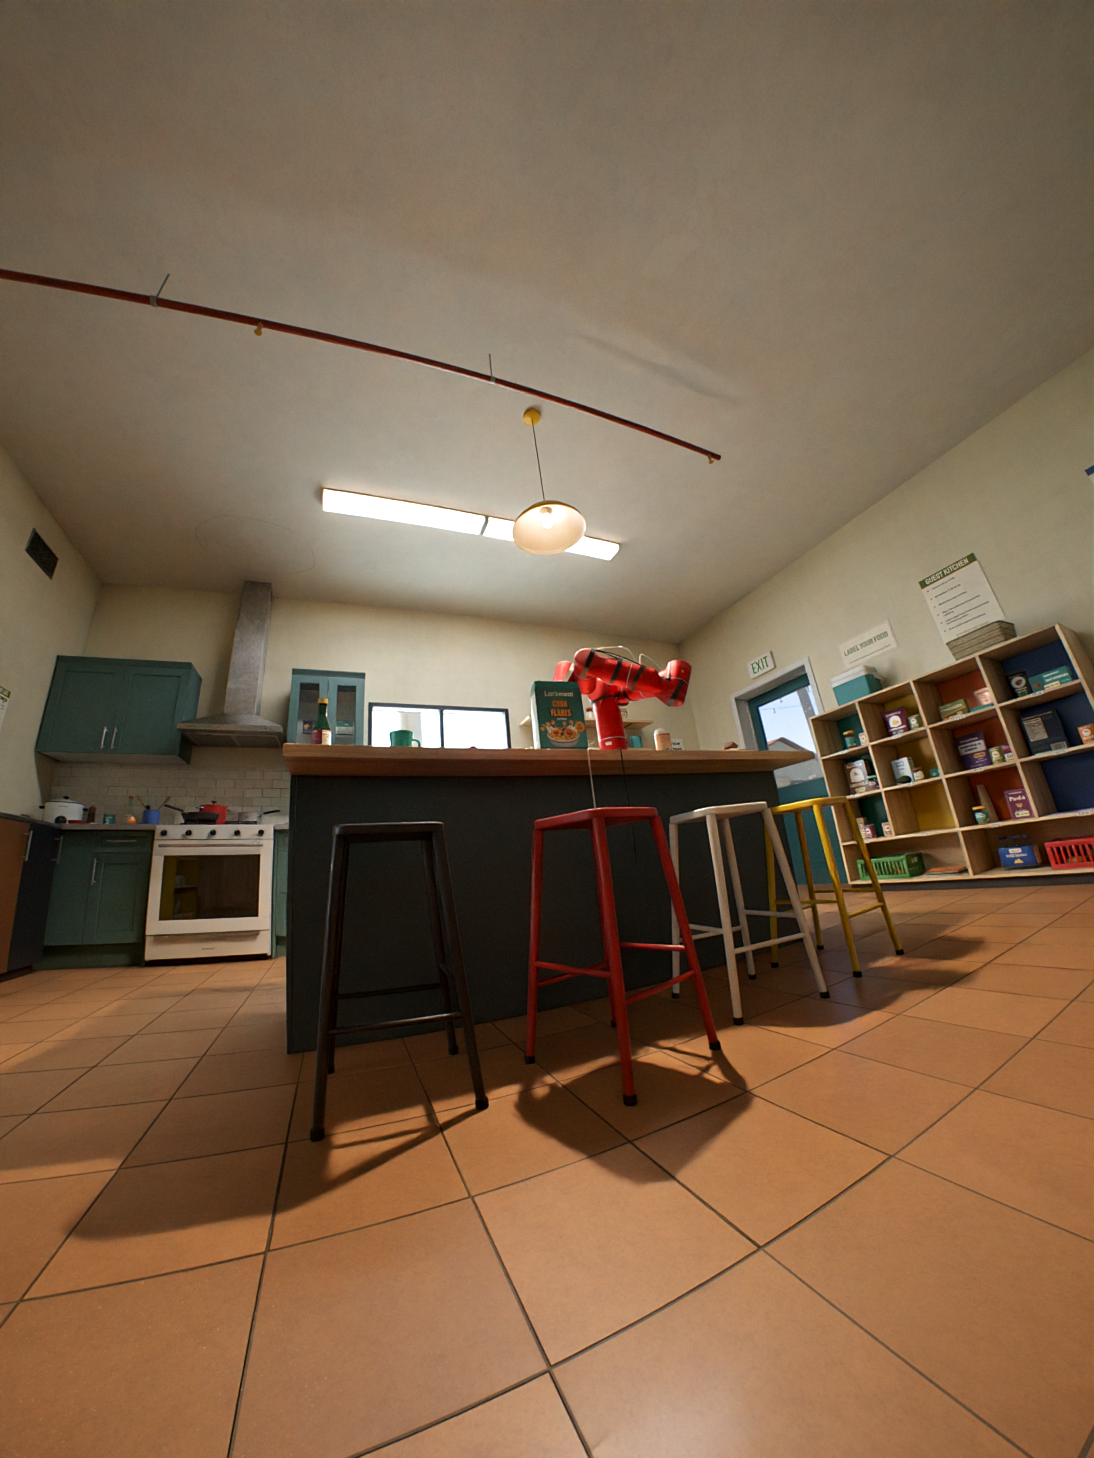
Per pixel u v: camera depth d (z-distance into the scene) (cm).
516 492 328.6
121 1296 42.1
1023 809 240.8
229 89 120.5
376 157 144.5
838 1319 35.7
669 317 212.3
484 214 166.3
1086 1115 54.2
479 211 165.1
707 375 244.4
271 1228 54.9
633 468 312.7
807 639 417.2
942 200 157.5
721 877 135.7
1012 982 108.1
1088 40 106.0
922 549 317.6
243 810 353.1
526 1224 55.1
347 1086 101.3
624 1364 34.9
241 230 160.3
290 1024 124.9
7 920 200.9
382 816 155.6
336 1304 43.1
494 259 183.4
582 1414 30.8
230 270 173.5
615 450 296.6
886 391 251.5
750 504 351.9
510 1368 35.4
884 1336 33.0
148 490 281.8
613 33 116.7
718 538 392.9
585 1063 107.3
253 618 382.9
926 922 194.3
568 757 159.4
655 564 426.7
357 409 250.8
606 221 171.0
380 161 145.9
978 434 276.6
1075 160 137.8
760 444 293.7
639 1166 65.3
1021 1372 27.0
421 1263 49.1
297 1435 29.6
